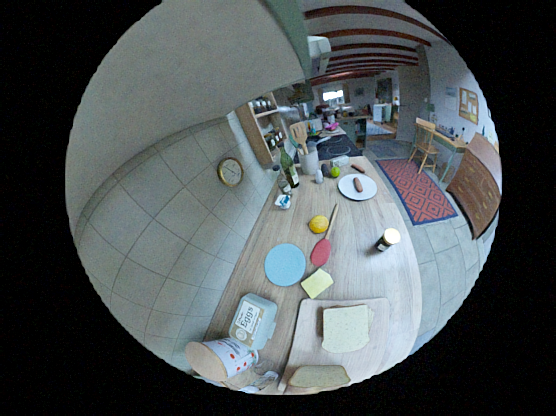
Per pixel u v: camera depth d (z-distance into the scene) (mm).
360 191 409
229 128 335
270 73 124
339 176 561
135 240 84
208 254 224
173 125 131
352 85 4363
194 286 158
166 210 155
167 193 162
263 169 528
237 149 371
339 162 610
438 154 944
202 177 245
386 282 155
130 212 88
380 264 201
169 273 121
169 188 167
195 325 96
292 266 288
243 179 393
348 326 92
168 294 95
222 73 76
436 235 478
